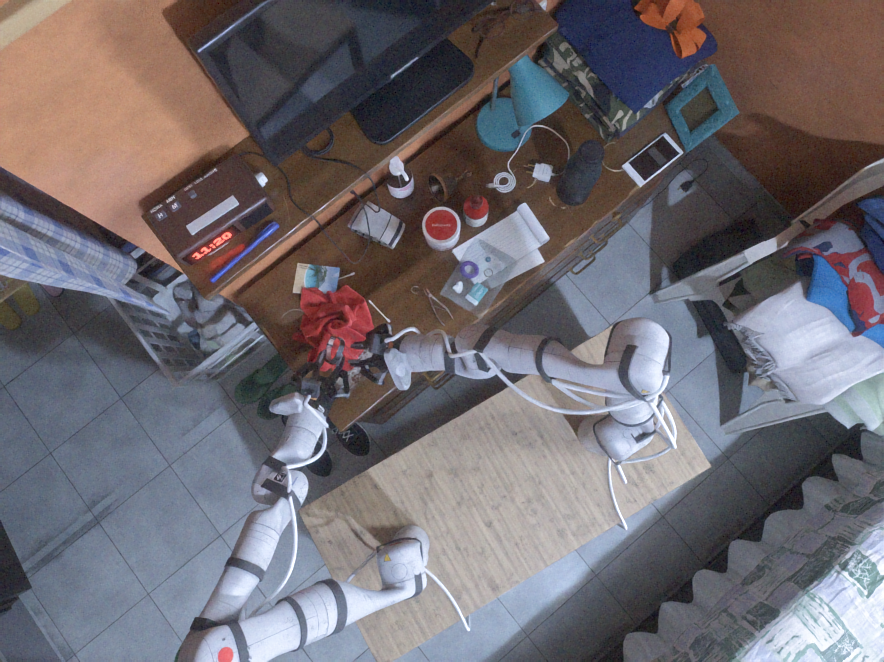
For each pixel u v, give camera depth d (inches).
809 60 76.26
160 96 36.78
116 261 59.63
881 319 67.70
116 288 53.14
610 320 98.46
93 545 94.34
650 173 65.52
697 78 62.38
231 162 42.50
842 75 73.90
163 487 95.53
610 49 58.26
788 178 92.87
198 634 41.35
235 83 33.38
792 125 85.38
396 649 63.25
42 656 91.85
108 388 98.12
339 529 65.23
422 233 65.28
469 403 96.77
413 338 51.52
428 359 50.08
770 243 74.15
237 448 96.28
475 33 46.40
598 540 93.18
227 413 97.17
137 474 95.91
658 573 92.29
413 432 96.21
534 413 66.80
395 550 52.47
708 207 101.15
